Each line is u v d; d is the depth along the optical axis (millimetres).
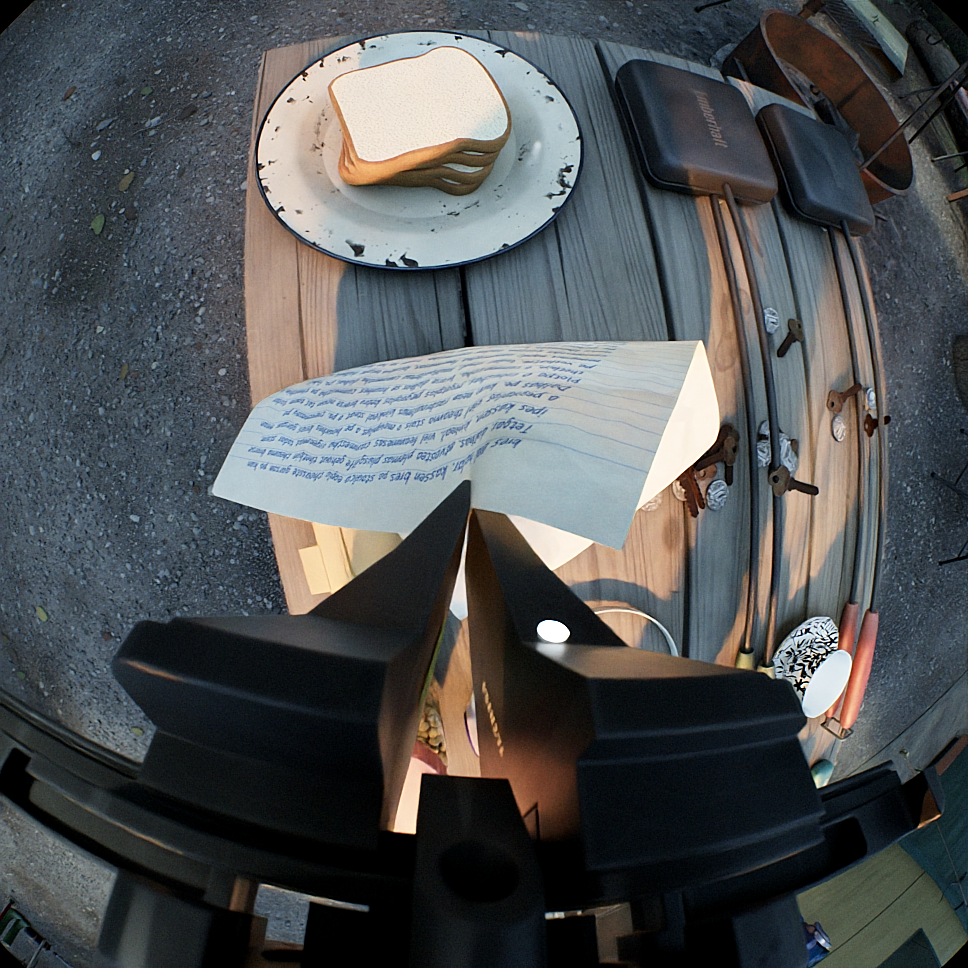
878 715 1516
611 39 938
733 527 344
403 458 148
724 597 351
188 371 924
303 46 237
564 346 167
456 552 84
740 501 342
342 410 185
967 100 719
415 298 286
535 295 297
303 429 188
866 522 375
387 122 216
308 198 252
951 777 1611
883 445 315
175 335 907
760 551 352
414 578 67
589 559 327
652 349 158
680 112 249
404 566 69
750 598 340
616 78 264
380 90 211
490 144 229
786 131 265
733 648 361
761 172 264
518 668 57
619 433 101
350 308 281
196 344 919
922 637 1506
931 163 1210
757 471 324
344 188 266
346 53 231
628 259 303
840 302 338
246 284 268
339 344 283
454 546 78
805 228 323
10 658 895
